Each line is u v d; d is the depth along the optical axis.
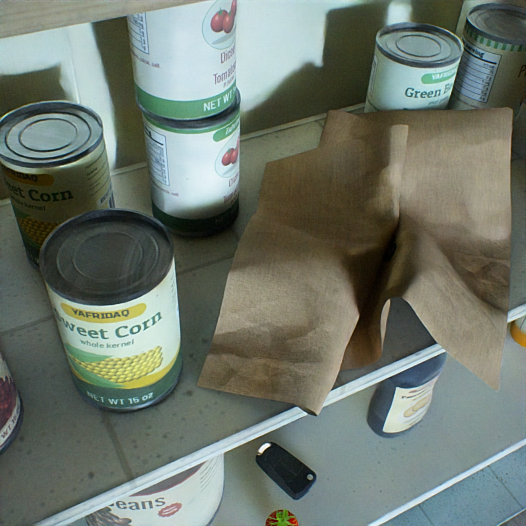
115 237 0.386
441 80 0.558
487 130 0.553
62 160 0.430
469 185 0.547
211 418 0.424
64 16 0.193
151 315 0.372
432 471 0.752
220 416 0.425
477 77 0.614
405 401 0.723
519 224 0.572
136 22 0.421
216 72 0.444
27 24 0.190
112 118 0.586
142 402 0.422
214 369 0.444
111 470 0.396
